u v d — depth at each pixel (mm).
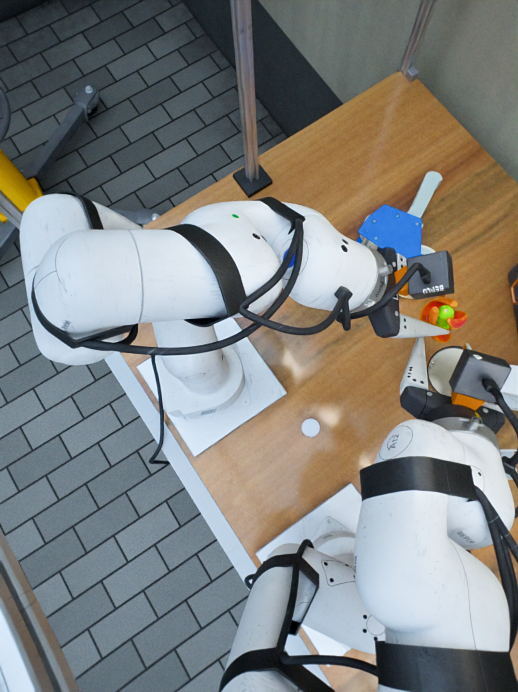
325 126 1029
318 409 879
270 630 435
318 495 842
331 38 1358
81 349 433
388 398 882
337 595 533
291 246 436
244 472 854
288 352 907
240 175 990
